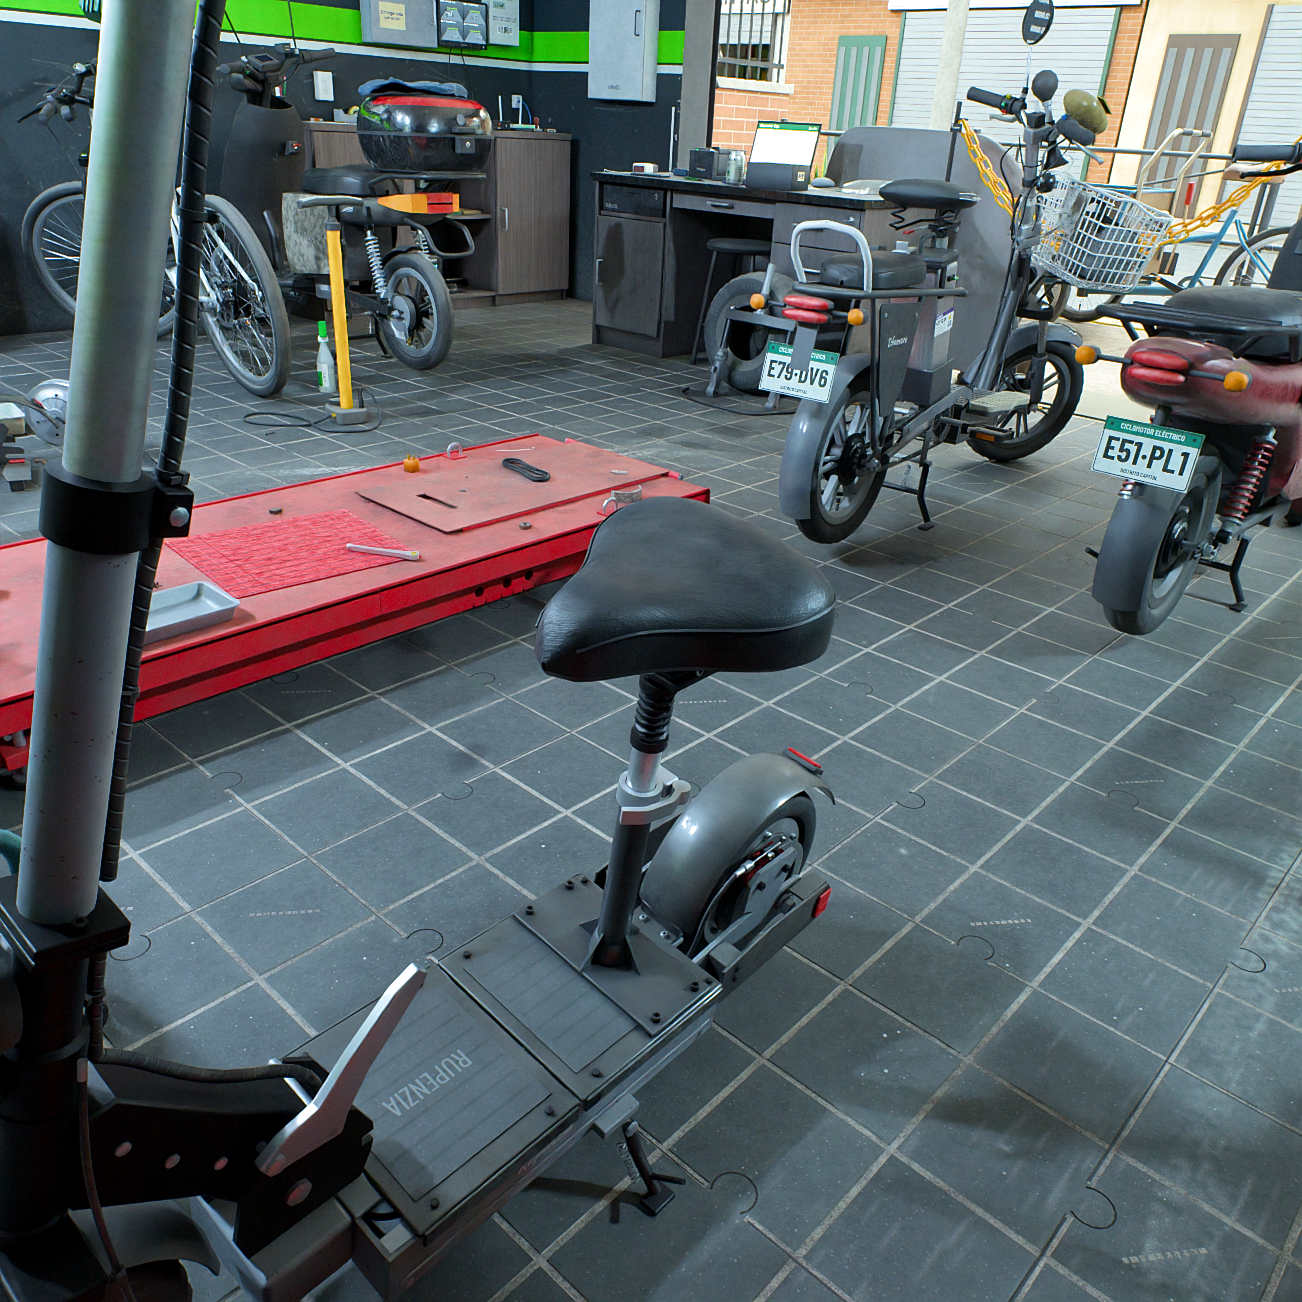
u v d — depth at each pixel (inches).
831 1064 47.24
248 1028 47.35
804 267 160.18
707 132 217.07
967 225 168.63
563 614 31.55
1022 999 51.50
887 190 97.62
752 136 288.94
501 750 69.06
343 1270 37.76
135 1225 28.98
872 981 52.00
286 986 49.71
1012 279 120.27
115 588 19.60
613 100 218.05
